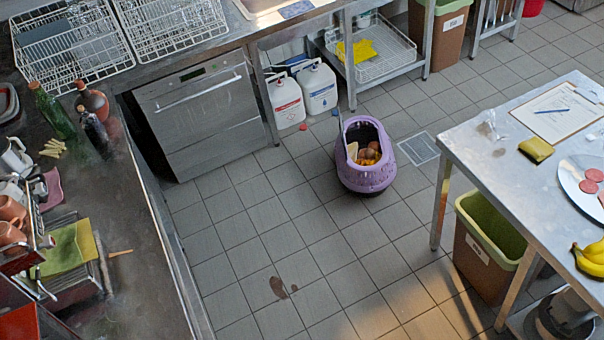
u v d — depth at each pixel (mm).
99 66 2394
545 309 1826
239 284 2599
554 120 1891
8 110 2258
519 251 2348
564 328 2006
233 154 3068
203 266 2695
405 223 2708
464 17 3186
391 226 2707
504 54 3501
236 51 2564
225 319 2480
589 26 3580
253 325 2442
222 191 3022
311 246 2690
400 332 2327
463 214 2118
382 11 3715
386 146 2743
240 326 2447
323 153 3114
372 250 2626
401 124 3190
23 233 1397
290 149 3173
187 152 2876
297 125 3305
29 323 1247
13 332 1237
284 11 2573
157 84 2486
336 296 2484
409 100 3323
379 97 3379
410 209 2765
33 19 2465
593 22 3606
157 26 2512
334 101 3334
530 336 2019
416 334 2312
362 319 2391
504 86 3294
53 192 1956
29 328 1238
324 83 3178
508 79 3332
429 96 3324
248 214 2883
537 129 1873
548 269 2320
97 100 2109
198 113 2723
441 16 3084
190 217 2922
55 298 1455
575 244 1526
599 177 1698
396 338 2311
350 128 3059
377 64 3134
